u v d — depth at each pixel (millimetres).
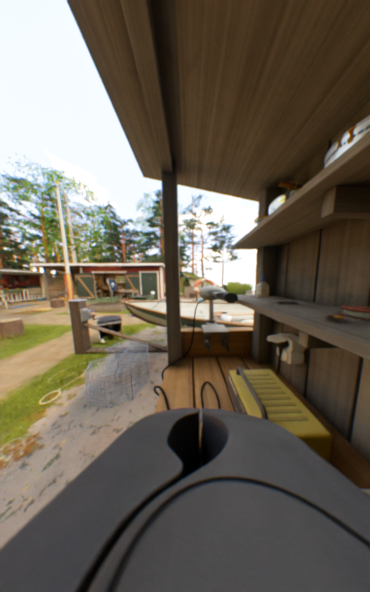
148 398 1084
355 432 293
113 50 266
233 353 654
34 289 7185
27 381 1280
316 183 195
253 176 495
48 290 6980
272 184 515
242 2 200
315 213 277
